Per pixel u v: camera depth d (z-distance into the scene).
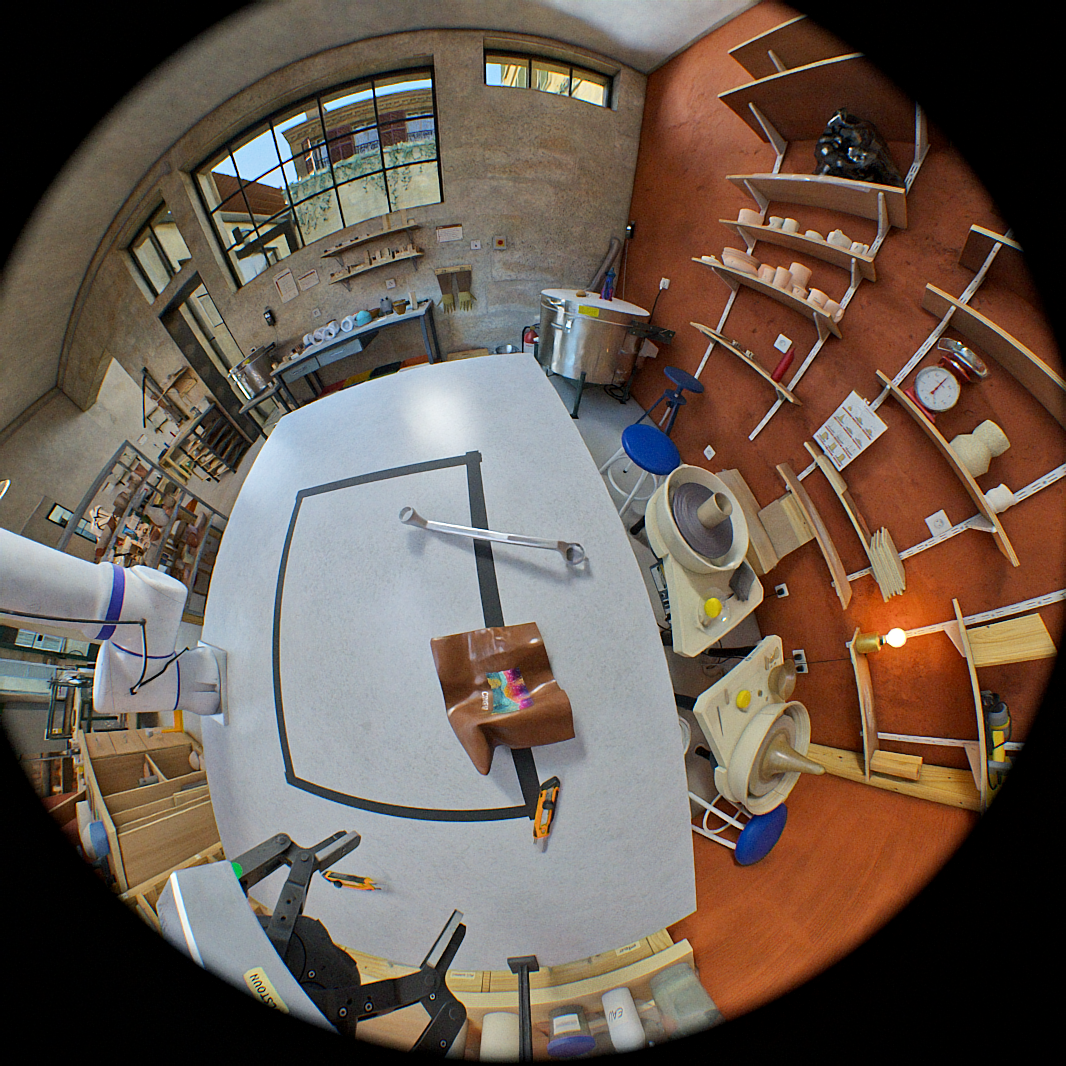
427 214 0.776
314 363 1.167
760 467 0.844
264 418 2.074
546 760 0.202
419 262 1.129
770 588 0.774
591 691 0.268
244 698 0.151
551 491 0.468
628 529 1.230
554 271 1.411
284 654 0.247
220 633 0.212
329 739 0.175
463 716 0.215
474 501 0.454
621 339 1.169
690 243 0.616
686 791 0.116
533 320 1.851
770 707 0.271
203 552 0.935
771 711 0.249
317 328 1.150
